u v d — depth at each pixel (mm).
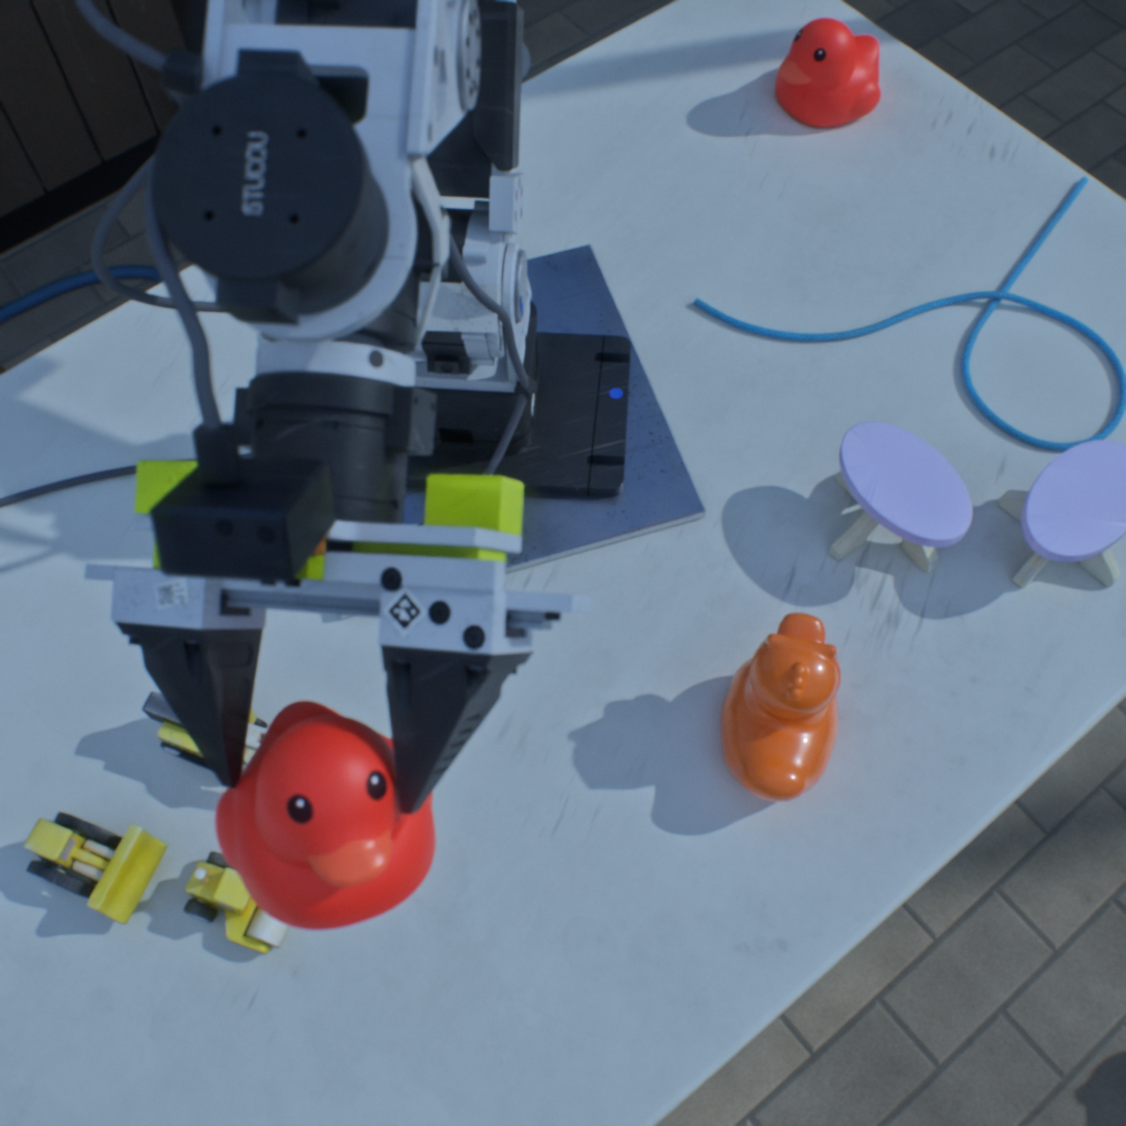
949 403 816
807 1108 1272
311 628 742
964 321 850
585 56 995
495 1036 624
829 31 893
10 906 661
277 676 726
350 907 424
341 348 401
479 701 401
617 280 874
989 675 718
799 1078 1286
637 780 691
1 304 1842
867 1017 1316
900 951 1349
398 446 409
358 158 325
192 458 805
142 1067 619
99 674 729
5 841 679
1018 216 899
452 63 410
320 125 326
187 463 422
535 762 697
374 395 405
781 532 769
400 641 392
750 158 933
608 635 736
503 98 604
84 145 1843
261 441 409
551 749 701
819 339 840
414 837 434
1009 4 2150
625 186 920
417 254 420
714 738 702
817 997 1327
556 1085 612
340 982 639
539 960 643
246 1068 618
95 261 527
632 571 757
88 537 776
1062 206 897
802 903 655
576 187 920
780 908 654
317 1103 610
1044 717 704
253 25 378
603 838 675
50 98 1747
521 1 2171
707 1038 622
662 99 967
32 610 751
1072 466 723
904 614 739
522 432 761
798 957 641
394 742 408
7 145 1756
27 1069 619
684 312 858
